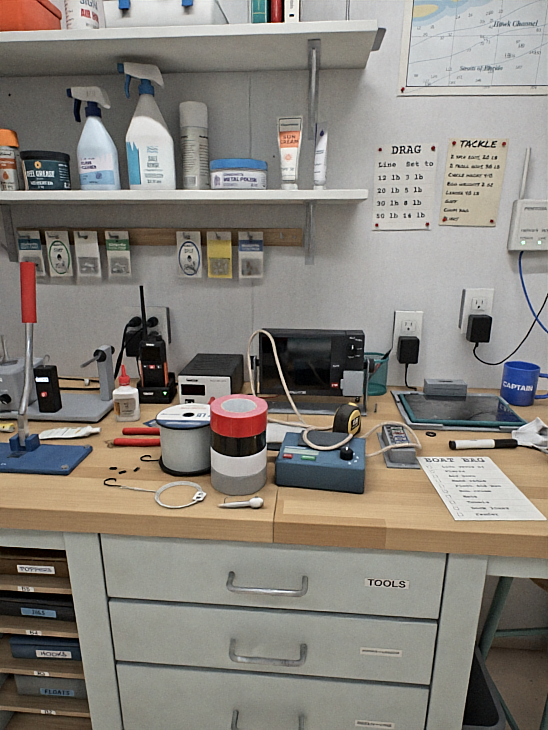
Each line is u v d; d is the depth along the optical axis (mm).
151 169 1052
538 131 1089
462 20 1037
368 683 801
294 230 1182
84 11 966
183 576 765
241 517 703
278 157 1151
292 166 1035
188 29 896
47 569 850
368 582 738
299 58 1014
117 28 906
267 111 1124
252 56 1003
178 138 1158
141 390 1142
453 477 815
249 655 801
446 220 1158
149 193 989
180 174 1182
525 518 701
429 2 1033
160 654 818
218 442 741
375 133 1118
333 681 805
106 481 802
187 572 762
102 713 868
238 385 1191
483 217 1149
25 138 1188
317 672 800
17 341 1351
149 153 1042
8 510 729
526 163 1093
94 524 724
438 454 900
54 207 1232
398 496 759
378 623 759
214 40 917
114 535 753
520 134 1093
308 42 918
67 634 860
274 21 920
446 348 1252
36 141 1188
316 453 795
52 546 780
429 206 1152
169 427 793
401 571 727
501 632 1191
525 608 1467
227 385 1083
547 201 1097
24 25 943
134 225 1228
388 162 1132
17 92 1159
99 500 746
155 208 1211
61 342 1340
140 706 858
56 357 1355
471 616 738
